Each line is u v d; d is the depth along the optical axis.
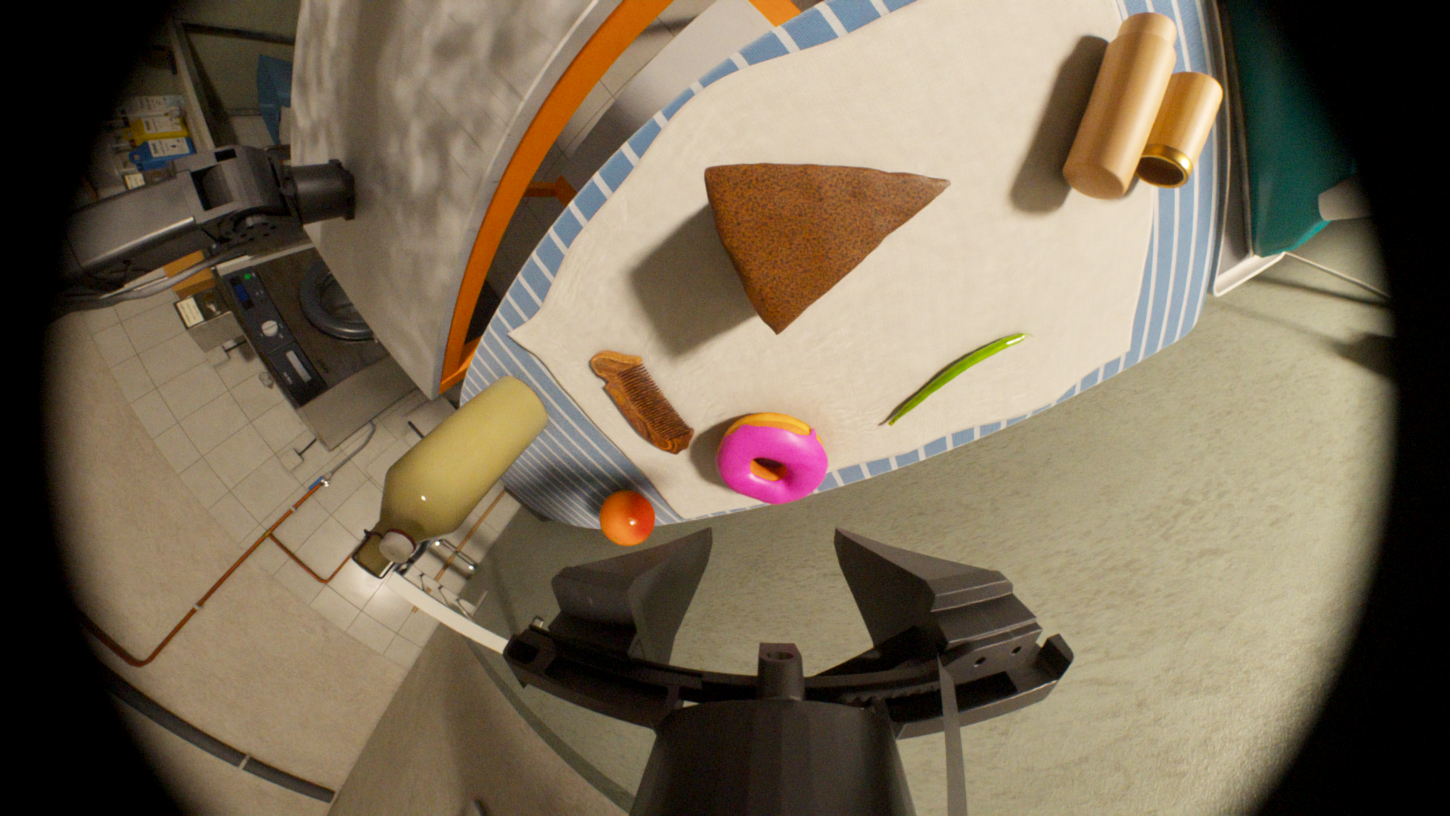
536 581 0.680
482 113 0.099
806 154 0.127
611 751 0.216
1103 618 0.090
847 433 0.236
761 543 0.414
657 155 0.139
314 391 0.434
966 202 0.117
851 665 0.059
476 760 0.223
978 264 0.135
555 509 0.473
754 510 0.480
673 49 0.383
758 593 0.344
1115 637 0.074
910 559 0.073
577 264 0.191
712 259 0.175
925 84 0.085
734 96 0.113
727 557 0.427
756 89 0.109
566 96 0.115
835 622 0.257
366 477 0.791
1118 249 0.087
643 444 0.296
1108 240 0.088
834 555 0.328
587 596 0.067
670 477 0.321
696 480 0.315
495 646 0.402
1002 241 0.122
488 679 0.410
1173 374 0.127
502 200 0.158
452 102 0.092
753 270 0.113
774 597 0.327
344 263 0.184
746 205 0.098
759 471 0.252
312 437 0.607
